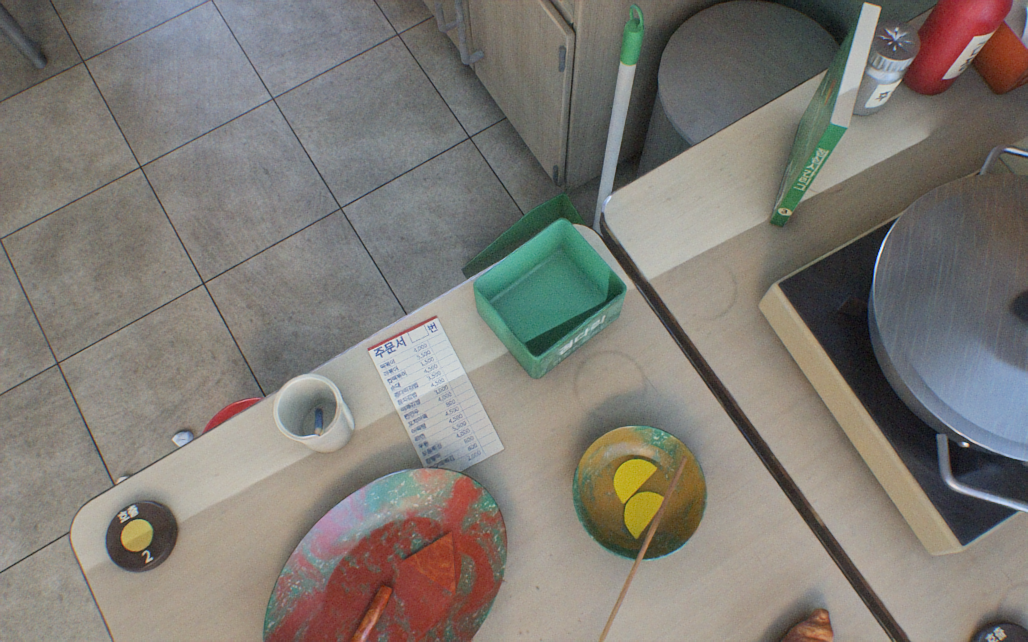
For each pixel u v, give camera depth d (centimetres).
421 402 81.1
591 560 76.4
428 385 81.6
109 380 156.8
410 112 175.4
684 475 77.5
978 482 71.2
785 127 91.0
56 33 182.3
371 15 183.4
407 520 77.1
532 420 80.6
